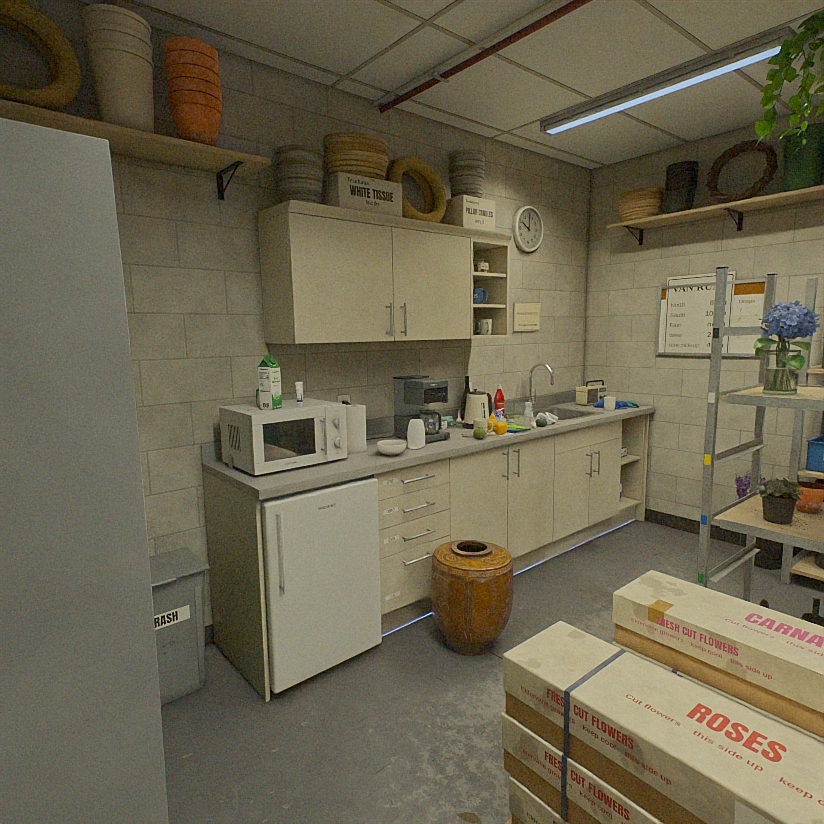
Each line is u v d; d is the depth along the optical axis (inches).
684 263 152.89
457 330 123.61
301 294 97.51
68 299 32.57
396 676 95.03
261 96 101.88
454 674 95.32
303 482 87.68
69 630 34.42
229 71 97.81
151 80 82.99
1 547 31.77
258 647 89.43
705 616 64.35
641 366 165.25
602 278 171.87
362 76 106.83
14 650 32.72
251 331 104.96
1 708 32.66
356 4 83.97
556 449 135.11
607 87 114.06
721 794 41.45
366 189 104.54
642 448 165.38
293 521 87.24
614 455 153.55
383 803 70.11
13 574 32.27
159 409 95.67
